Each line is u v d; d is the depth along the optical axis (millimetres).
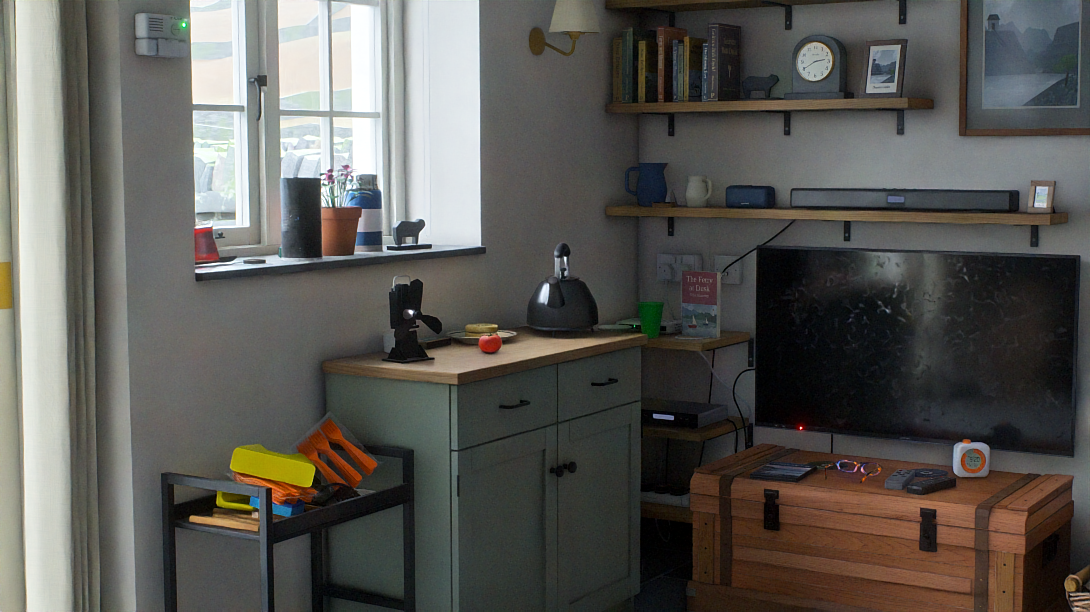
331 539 3860
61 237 3212
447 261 4258
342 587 3854
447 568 3677
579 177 4818
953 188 4581
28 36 3182
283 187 3810
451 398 3632
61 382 3244
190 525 3368
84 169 3257
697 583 4465
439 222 4456
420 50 4441
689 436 4689
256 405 3650
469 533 3694
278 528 3254
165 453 3414
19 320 3392
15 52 3343
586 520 4167
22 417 3414
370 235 4141
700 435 4669
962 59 4511
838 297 4716
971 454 4354
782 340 4825
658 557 5084
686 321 4833
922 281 4574
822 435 4865
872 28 4670
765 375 4866
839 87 4590
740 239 4957
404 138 4497
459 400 3632
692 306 4814
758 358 4874
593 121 4872
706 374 5061
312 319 3801
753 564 4372
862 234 4741
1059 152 4412
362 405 3771
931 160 4608
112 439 3358
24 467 3284
